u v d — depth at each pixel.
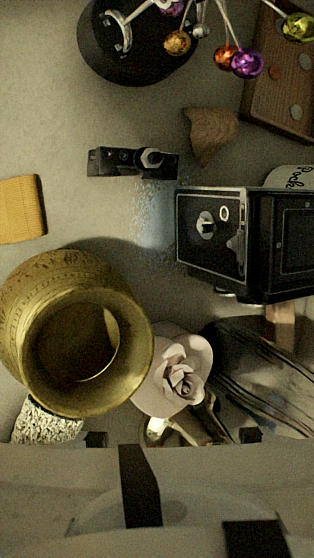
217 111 0.365
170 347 0.348
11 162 0.294
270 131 0.442
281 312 0.482
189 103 0.375
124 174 0.358
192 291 0.439
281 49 0.413
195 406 0.448
